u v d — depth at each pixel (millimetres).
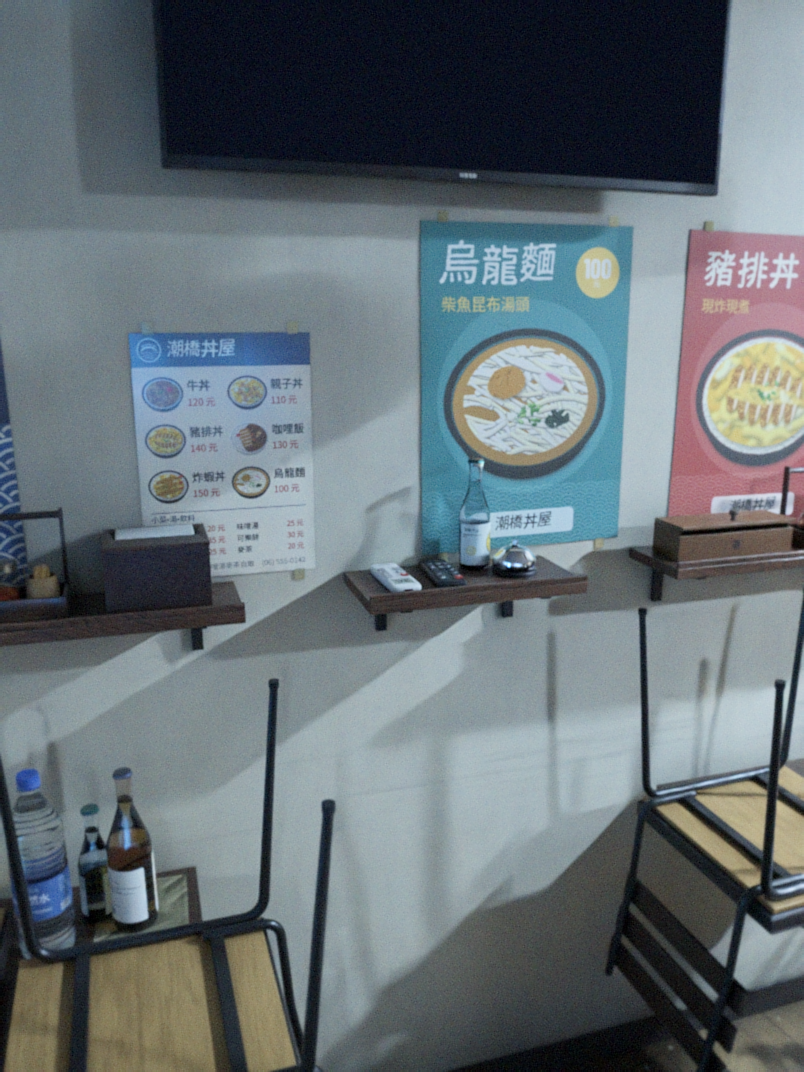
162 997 1221
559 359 1595
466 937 1851
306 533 1529
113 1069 1099
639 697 1836
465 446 1580
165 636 1500
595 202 1546
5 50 1226
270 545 1515
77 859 1548
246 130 1264
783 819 1663
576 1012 2001
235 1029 1150
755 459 1778
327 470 1516
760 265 1674
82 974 1247
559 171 1419
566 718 1793
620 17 1388
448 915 1823
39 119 1259
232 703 1566
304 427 1484
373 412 1516
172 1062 1110
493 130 1371
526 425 1606
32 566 1406
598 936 1964
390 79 1306
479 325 1533
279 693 1588
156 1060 1113
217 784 1594
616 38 1395
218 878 1641
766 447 1779
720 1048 2081
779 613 1897
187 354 1398
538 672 1745
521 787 1800
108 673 1485
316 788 1658
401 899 1777
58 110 1264
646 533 1744
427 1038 1887
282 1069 1080
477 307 1525
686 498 1750
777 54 1583
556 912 1910
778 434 1781
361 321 1472
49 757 1489
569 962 1957
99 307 1345
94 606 1370
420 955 1826
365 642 1616
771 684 1939
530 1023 1966
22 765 1478
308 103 1280
